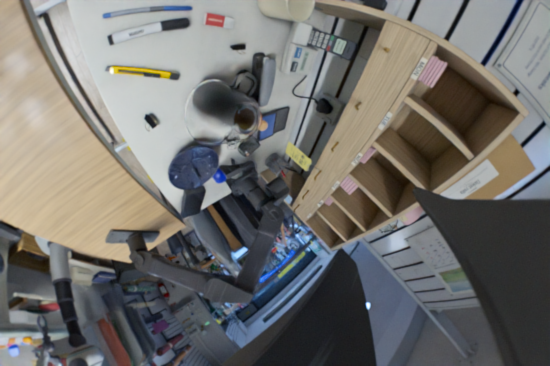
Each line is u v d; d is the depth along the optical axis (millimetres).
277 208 431
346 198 482
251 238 724
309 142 665
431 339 565
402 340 683
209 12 179
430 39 118
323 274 57
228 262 622
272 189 464
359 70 359
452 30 133
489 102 137
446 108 227
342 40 266
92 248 280
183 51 210
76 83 384
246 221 720
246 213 744
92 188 215
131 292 1644
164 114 276
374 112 261
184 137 356
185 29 180
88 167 188
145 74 187
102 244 307
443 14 122
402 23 133
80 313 675
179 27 164
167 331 1934
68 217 186
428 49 129
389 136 328
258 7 215
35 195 104
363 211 463
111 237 315
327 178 454
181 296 2936
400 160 274
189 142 378
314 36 305
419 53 144
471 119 187
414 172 262
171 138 330
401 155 288
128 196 306
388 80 208
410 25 127
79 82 396
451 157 222
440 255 364
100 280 1173
